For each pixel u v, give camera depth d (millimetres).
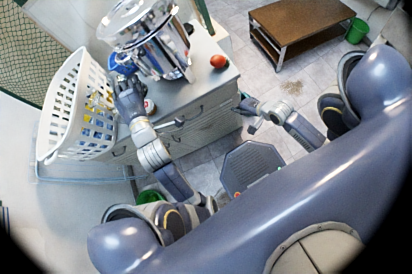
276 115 384
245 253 55
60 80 701
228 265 53
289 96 1282
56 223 495
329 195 53
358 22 1036
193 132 897
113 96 385
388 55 74
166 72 491
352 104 117
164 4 324
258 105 492
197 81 595
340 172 57
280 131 1183
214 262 57
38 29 1786
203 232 94
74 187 787
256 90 1440
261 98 1385
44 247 325
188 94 582
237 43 1793
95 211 815
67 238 486
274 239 53
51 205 545
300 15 1125
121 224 126
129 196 1244
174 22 394
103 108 591
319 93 1165
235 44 1797
